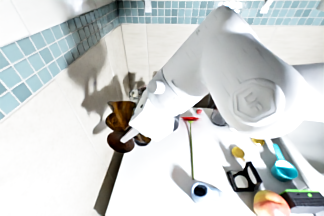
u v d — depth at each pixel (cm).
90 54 40.4
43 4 25.4
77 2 33.8
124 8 56.7
